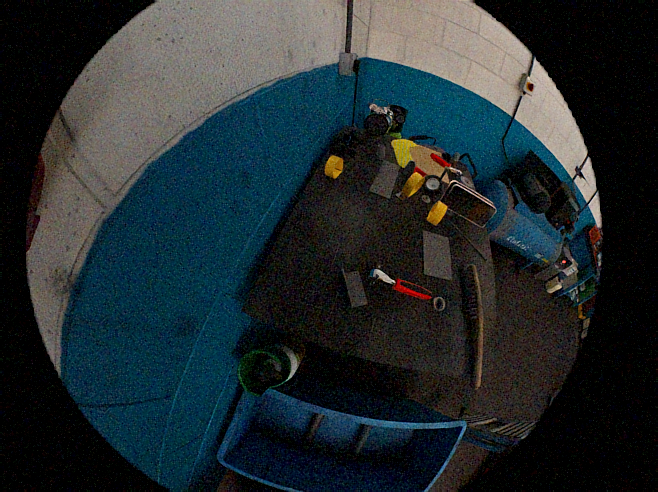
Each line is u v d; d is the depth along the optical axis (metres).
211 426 0.305
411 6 0.320
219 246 0.254
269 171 0.331
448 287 0.325
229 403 0.416
